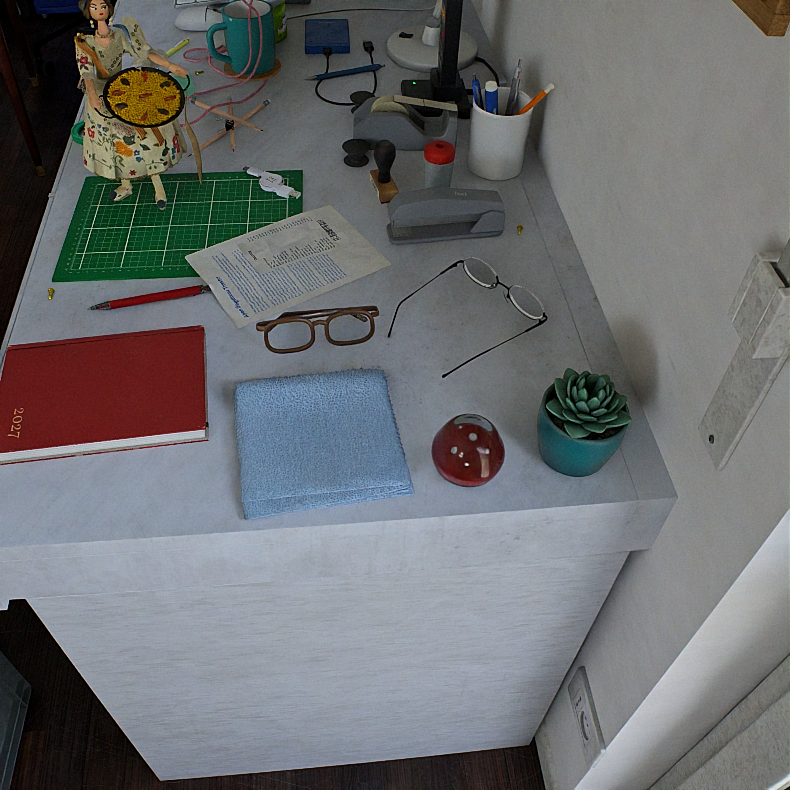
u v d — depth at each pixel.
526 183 1.089
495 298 0.928
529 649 0.991
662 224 0.745
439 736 1.223
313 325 0.845
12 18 2.565
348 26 1.381
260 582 0.784
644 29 0.751
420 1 1.494
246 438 0.765
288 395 0.792
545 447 0.744
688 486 0.725
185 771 1.231
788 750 0.765
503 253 0.984
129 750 1.289
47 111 2.644
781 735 0.777
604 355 0.870
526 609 0.899
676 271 0.723
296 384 0.796
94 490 0.733
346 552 0.756
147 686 0.955
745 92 0.584
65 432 0.752
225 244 0.974
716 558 0.678
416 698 1.081
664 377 0.763
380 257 0.971
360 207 1.040
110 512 0.717
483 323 0.899
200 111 1.195
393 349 0.867
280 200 1.039
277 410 0.787
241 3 1.246
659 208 0.749
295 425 0.779
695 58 0.656
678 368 0.732
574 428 0.706
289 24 1.409
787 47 0.526
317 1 1.481
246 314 0.896
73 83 2.778
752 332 0.546
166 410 0.774
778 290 0.511
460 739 1.247
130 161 0.948
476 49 1.327
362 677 1.001
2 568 0.715
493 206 0.975
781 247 0.553
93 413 0.769
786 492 0.566
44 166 2.420
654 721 0.924
